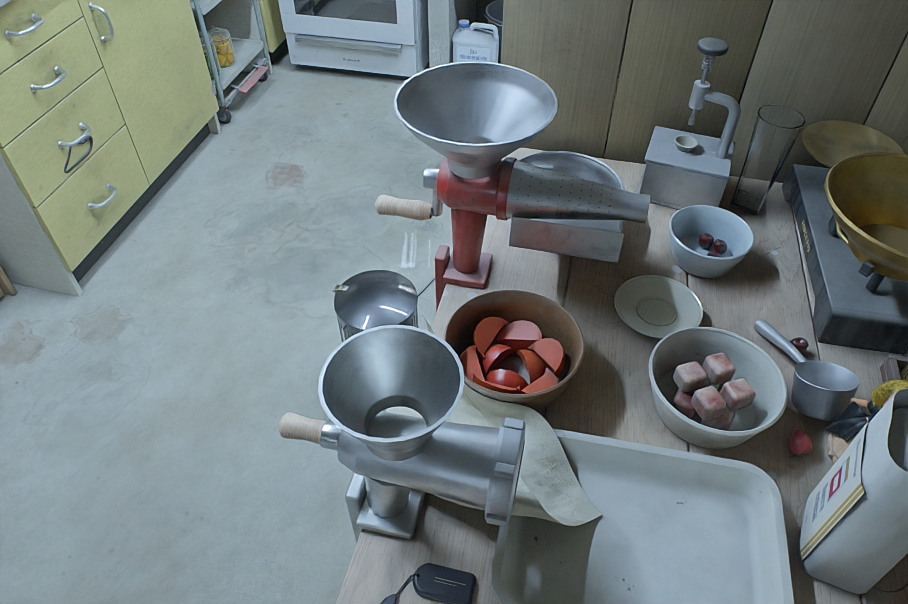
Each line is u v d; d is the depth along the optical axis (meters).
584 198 0.788
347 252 2.219
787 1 0.915
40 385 1.837
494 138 0.811
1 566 1.485
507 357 0.830
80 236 2.009
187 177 2.508
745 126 1.058
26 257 1.995
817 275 0.882
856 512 0.563
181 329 1.982
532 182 0.790
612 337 0.858
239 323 1.999
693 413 0.755
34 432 1.731
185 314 2.024
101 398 1.808
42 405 1.790
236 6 2.853
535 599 0.627
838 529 0.588
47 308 2.039
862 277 0.861
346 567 1.493
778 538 0.635
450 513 0.691
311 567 1.493
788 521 0.685
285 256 2.205
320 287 2.105
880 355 0.838
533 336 0.812
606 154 1.152
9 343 1.941
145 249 2.227
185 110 2.426
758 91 1.014
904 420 0.560
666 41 0.993
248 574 1.480
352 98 2.910
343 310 1.656
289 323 2.000
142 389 1.829
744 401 0.733
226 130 2.733
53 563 1.492
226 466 1.667
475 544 0.668
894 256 0.701
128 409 1.784
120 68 2.054
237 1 2.835
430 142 0.707
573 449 0.719
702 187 0.997
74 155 1.929
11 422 1.752
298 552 1.516
